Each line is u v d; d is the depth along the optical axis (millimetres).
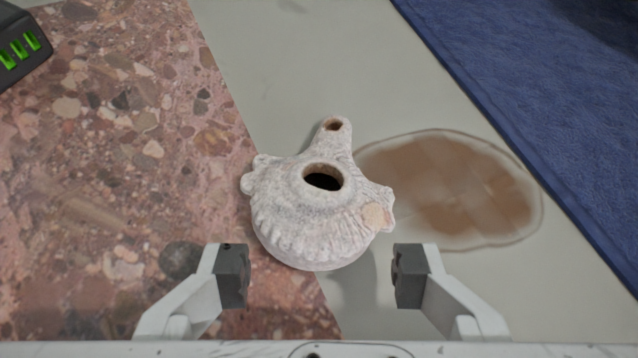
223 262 138
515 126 229
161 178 203
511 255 194
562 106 239
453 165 218
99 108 223
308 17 274
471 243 196
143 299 173
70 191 197
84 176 201
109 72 237
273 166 181
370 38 266
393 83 247
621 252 193
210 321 139
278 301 175
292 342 103
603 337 177
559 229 202
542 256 195
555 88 246
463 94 245
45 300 171
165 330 114
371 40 265
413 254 140
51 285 174
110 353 100
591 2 289
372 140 224
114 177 202
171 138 215
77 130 215
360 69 252
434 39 263
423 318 177
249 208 197
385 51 261
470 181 214
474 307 120
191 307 127
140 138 214
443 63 255
